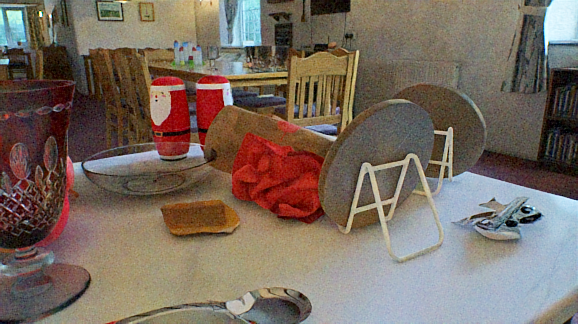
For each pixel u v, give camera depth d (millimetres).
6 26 12104
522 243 349
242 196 436
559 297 276
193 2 8536
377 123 324
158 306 271
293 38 5769
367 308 267
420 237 362
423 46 3971
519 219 367
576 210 415
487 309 264
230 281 299
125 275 308
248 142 475
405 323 252
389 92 4430
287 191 400
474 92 3600
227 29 7598
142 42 8190
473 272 307
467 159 476
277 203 390
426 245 348
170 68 2898
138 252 342
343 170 330
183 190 485
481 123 447
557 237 359
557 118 2861
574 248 340
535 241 352
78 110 6032
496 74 3410
